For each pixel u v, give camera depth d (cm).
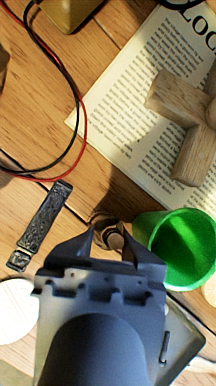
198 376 32.8
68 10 20.4
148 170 28.3
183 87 25.3
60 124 25.7
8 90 24.2
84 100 25.9
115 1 26.2
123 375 7.8
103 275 11.2
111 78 26.4
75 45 25.5
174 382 31.9
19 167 25.2
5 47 23.8
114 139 27.0
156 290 11.3
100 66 26.3
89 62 26.0
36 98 24.9
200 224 21.1
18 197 25.2
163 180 28.9
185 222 23.3
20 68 24.3
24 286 25.3
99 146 26.6
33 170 25.3
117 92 26.7
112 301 10.8
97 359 8.2
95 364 7.9
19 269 25.3
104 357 8.3
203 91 28.5
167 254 25.1
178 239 25.3
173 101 25.1
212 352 33.1
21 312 25.4
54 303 10.8
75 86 25.8
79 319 10.6
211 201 30.9
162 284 11.8
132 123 27.4
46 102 25.2
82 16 23.0
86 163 26.7
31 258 26.0
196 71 29.0
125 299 11.3
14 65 24.1
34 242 25.5
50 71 25.0
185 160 26.3
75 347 8.8
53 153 25.7
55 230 26.4
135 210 28.6
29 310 25.6
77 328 10.0
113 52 26.6
